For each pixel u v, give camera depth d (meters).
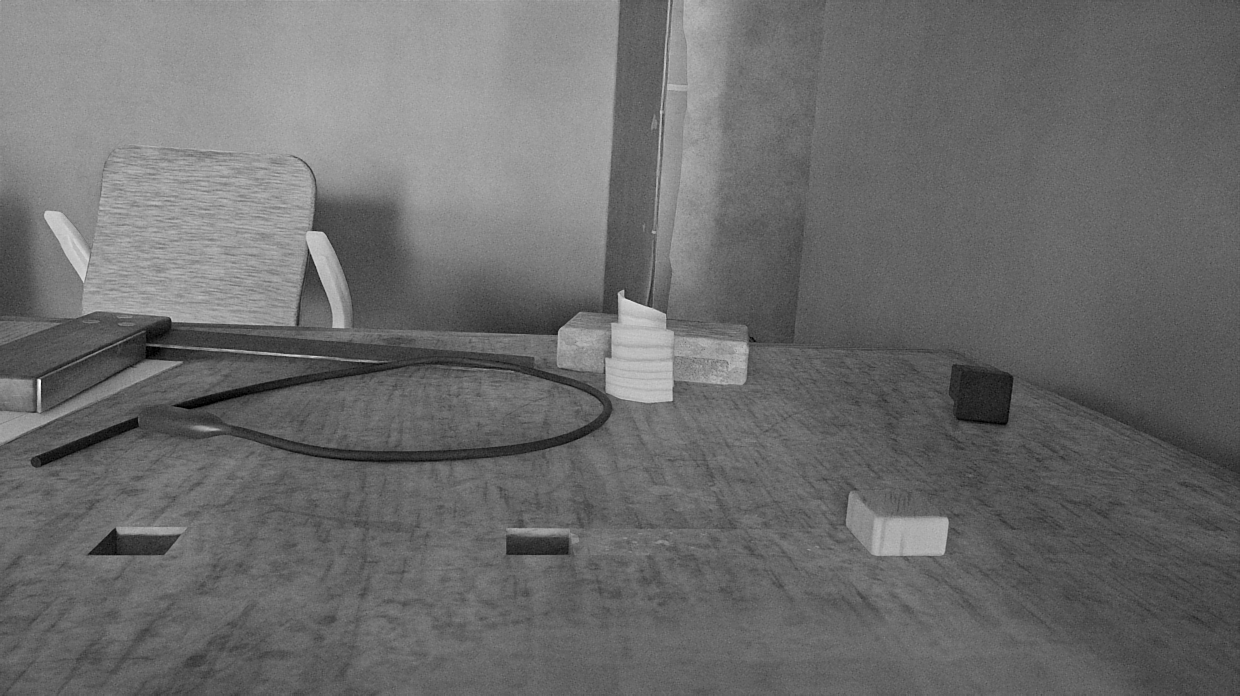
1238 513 0.368
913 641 0.249
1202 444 0.525
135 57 3.105
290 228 1.811
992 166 0.760
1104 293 0.614
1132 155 0.592
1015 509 0.356
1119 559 0.314
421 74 3.244
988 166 0.766
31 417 0.386
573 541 0.300
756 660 0.234
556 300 3.464
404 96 3.250
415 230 3.342
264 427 0.397
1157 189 0.568
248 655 0.222
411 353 0.536
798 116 2.348
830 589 0.278
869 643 0.246
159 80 3.128
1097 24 0.632
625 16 3.145
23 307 3.204
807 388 0.532
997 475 0.396
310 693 0.209
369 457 0.360
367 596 0.255
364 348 0.536
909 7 0.928
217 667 0.216
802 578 0.284
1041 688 0.230
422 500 0.327
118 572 0.259
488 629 0.242
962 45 0.817
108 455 0.351
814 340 1.169
